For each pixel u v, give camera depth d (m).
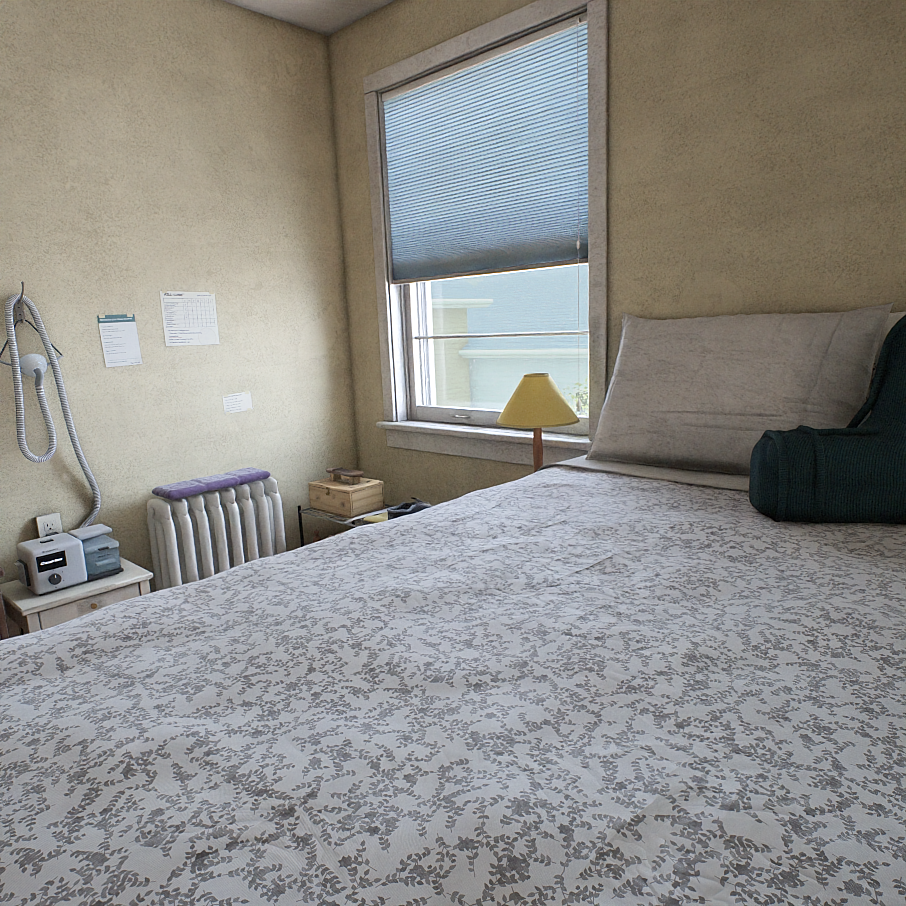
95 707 0.737
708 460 1.649
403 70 2.586
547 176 2.282
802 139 1.726
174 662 0.838
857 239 1.681
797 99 1.719
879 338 1.535
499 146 2.395
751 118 1.799
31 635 0.930
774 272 1.825
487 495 1.576
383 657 0.824
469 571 1.090
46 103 2.142
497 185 2.422
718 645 0.812
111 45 2.263
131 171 2.349
